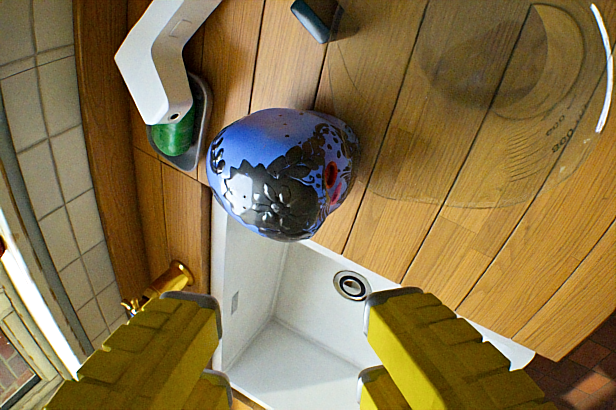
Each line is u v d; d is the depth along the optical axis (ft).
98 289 1.816
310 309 2.835
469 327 0.275
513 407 0.187
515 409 0.185
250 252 2.050
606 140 0.691
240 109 1.187
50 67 1.058
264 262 2.348
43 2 0.903
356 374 2.856
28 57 0.958
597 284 0.858
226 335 2.327
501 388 0.203
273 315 3.135
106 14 1.124
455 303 1.151
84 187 1.463
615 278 0.819
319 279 2.604
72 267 1.573
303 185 0.787
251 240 1.983
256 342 2.936
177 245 1.816
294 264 2.653
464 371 0.227
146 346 0.255
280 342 2.979
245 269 2.099
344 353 2.927
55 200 1.336
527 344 1.081
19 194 1.180
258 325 2.946
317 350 2.980
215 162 0.863
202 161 1.404
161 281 1.776
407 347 0.264
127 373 0.223
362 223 1.179
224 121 1.247
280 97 1.091
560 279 0.917
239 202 0.847
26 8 0.858
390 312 0.315
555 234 0.869
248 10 0.987
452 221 1.015
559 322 0.979
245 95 1.149
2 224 1.078
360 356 2.846
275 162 0.783
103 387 0.203
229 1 0.998
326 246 1.307
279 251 2.529
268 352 2.884
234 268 1.944
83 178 1.437
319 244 1.318
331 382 2.765
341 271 2.450
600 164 0.724
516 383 0.205
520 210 0.893
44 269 1.437
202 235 1.677
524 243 0.930
